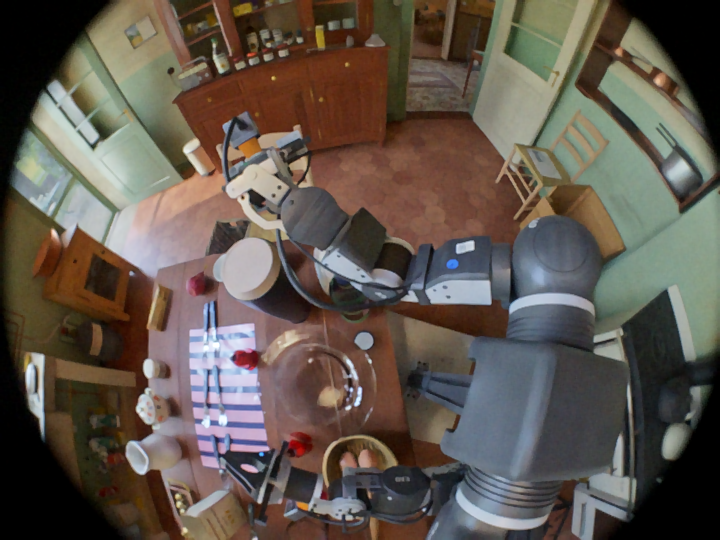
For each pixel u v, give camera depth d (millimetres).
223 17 778
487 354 210
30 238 511
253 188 231
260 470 244
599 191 1095
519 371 142
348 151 1977
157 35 740
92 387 910
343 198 1741
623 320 652
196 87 1074
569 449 87
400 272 311
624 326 520
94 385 940
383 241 319
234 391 527
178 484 371
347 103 1508
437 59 3228
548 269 177
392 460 415
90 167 1236
